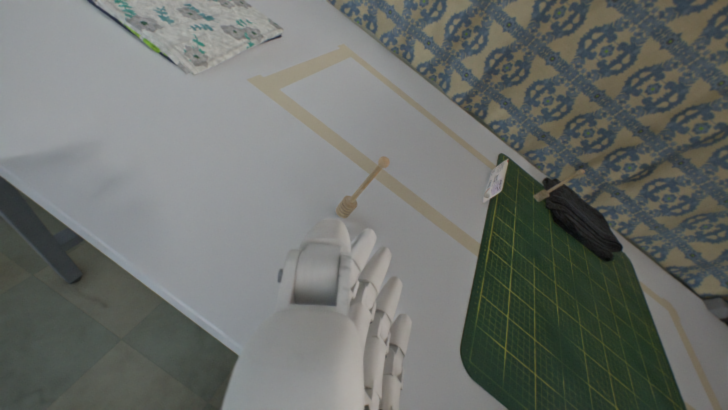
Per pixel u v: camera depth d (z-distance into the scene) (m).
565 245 0.591
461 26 0.683
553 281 0.491
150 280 0.226
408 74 0.740
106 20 0.360
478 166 0.620
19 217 0.514
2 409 0.612
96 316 0.765
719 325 0.748
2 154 0.227
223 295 0.243
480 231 0.480
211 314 0.231
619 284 0.605
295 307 0.051
